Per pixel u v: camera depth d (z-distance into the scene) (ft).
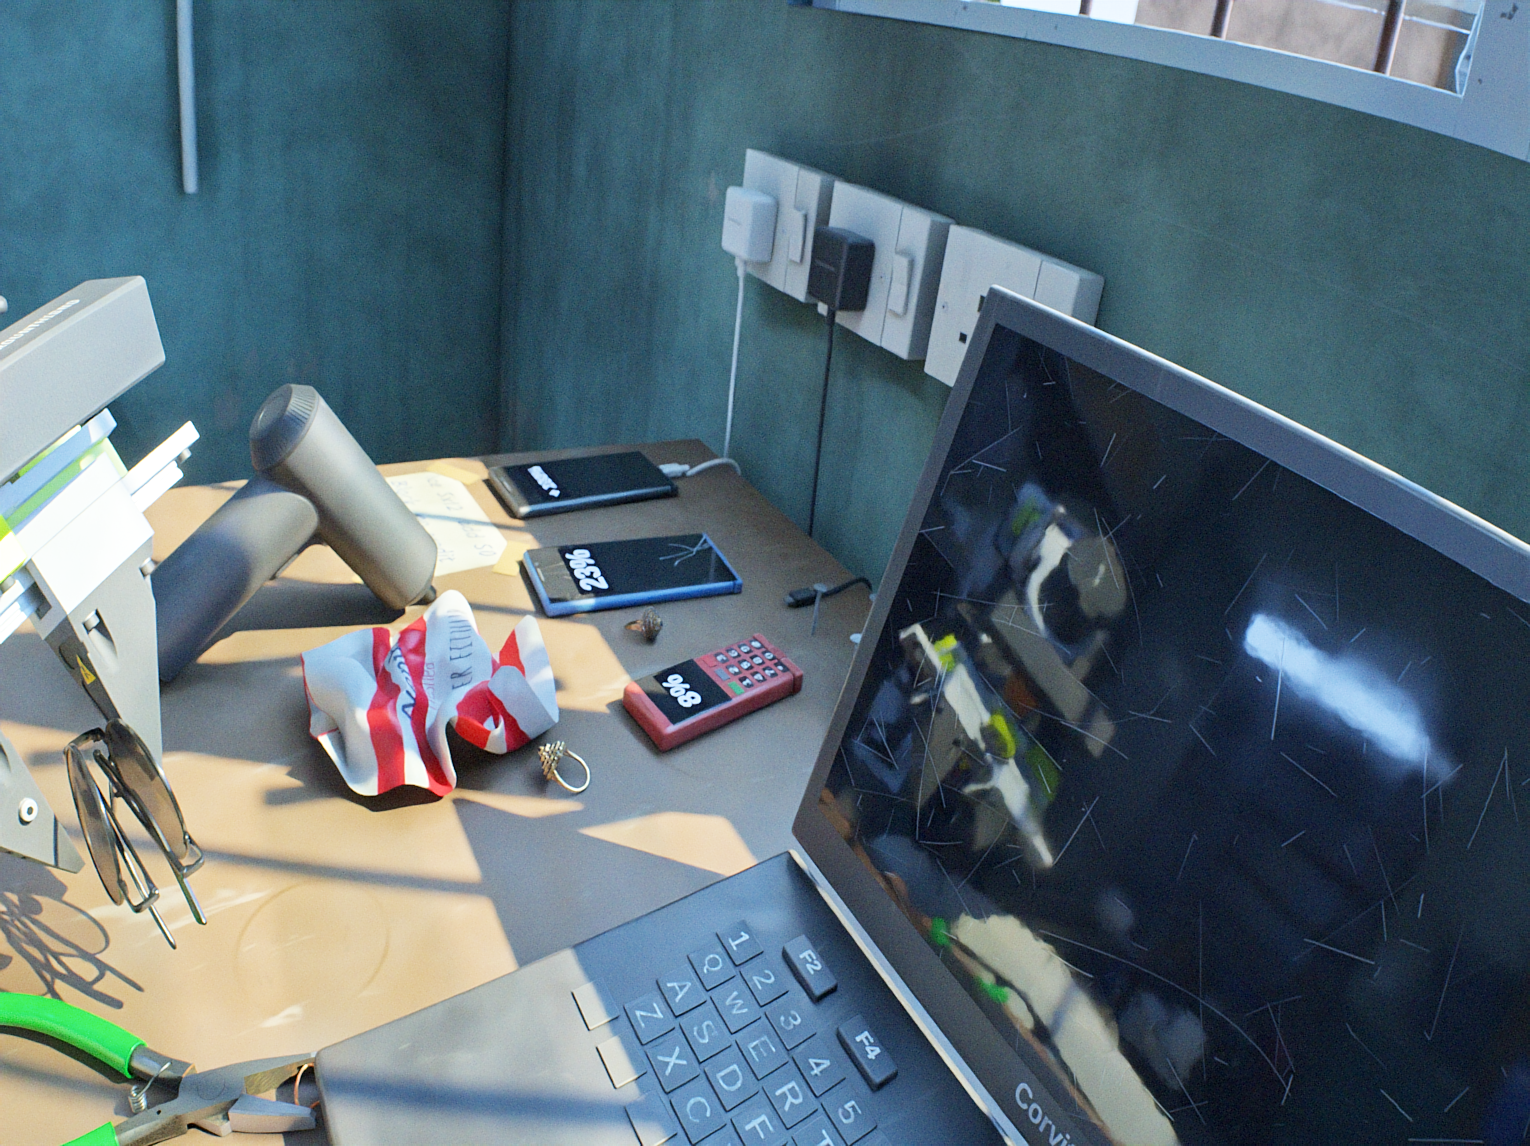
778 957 1.226
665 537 2.285
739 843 1.492
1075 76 1.833
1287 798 0.862
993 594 1.158
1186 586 0.969
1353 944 0.797
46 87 3.357
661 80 3.264
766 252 2.594
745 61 2.814
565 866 1.379
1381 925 0.781
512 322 4.891
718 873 1.429
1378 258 1.381
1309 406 1.509
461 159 4.617
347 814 1.371
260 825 1.313
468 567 2.041
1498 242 1.223
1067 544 1.086
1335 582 0.851
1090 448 1.078
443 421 5.071
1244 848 0.888
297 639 1.701
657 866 1.416
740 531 2.474
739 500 2.646
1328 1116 0.790
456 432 5.142
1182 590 0.971
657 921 1.237
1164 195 1.698
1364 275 1.403
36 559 0.917
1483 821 0.726
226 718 1.481
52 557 0.933
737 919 1.267
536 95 4.296
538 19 4.195
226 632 1.671
